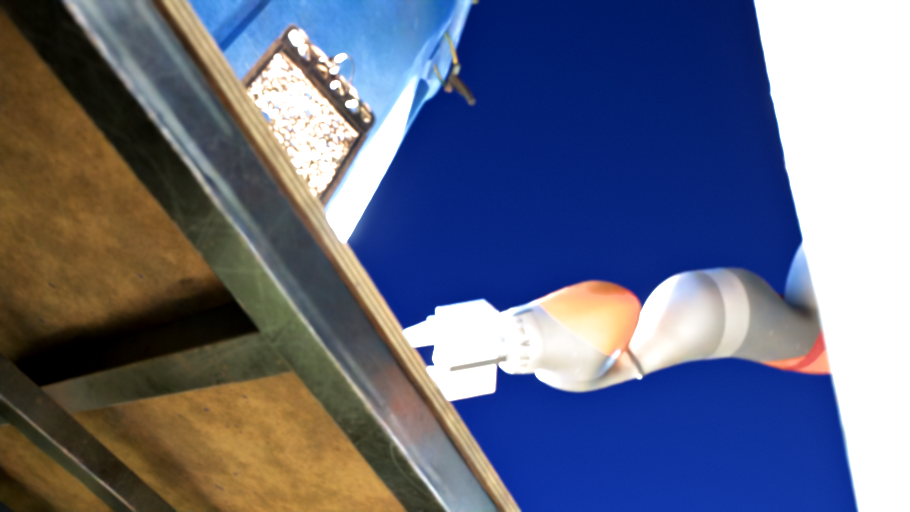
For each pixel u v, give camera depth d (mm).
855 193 239
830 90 219
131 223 466
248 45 844
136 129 331
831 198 244
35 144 444
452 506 496
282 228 384
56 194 475
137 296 531
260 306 397
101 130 341
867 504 347
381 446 460
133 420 711
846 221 248
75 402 621
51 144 438
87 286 549
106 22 307
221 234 364
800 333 962
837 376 298
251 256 367
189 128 338
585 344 962
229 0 826
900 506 339
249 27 848
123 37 313
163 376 517
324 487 651
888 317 269
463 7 1323
